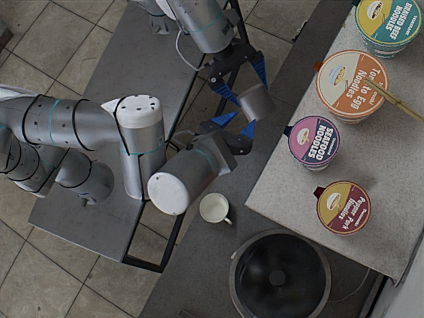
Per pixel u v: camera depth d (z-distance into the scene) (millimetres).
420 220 998
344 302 1434
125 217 1680
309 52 1831
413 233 985
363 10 1106
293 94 1752
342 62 1045
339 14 1909
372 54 1166
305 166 996
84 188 1588
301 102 1116
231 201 1571
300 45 1844
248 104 1377
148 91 1912
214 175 1100
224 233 1523
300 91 1758
